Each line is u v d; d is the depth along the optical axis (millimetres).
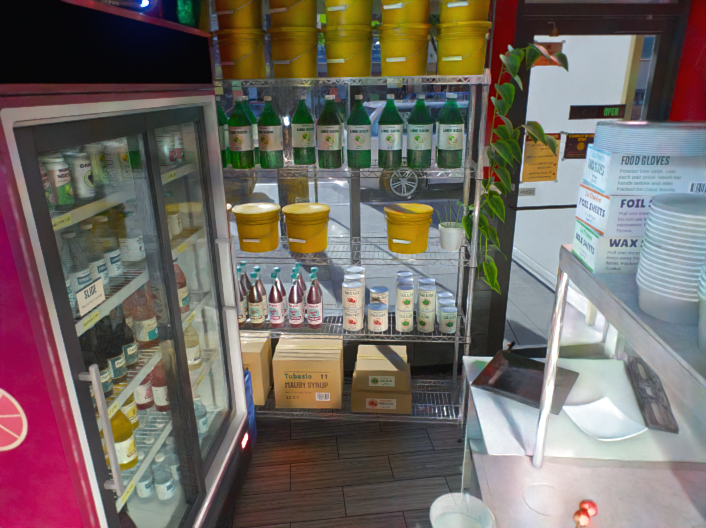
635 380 1539
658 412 1419
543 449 1203
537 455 1209
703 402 567
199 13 1763
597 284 859
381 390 2643
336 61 2118
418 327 2509
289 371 2629
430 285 2474
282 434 2752
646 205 828
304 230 2388
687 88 2718
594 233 877
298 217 2367
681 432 1337
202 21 2190
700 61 2623
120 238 1566
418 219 2333
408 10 2028
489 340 3234
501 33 2603
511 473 1207
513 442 1310
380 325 2497
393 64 2109
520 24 2600
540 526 1062
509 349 3262
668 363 639
